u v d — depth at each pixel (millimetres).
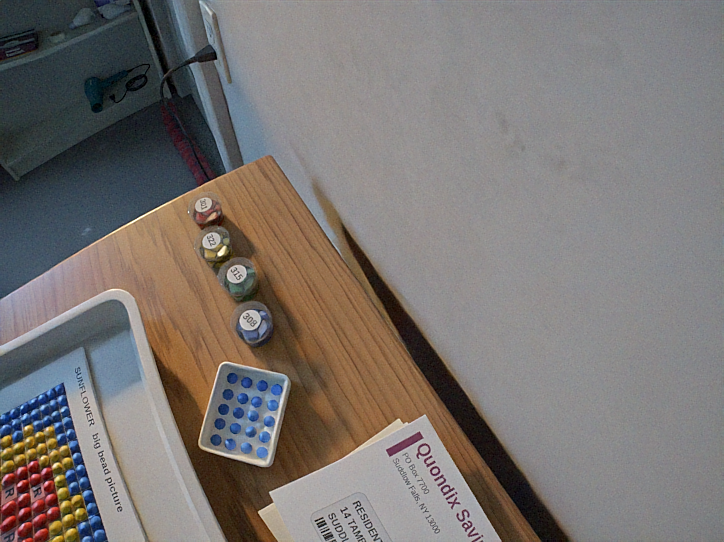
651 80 73
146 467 219
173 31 1204
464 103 140
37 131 1366
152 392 228
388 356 266
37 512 193
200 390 251
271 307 283
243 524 209
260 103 413
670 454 114
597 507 174
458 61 131
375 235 294
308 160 354
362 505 207
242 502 216
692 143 71
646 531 143
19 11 1093
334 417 245
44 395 231
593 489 172
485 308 200
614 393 133
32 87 1281
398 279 294
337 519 202
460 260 201
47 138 1337
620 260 108
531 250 147
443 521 201
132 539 191
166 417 220
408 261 262
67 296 283
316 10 200
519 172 133
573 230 122
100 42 1328
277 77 319
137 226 317
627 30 72
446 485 212
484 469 228
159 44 1412
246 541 203
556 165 116
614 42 76
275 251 306
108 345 260
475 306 208
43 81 1293
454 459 232
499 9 102
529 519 276
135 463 219
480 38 115
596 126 95
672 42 65
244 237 312
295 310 282
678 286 91
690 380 97
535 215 136
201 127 1456
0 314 272
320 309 282
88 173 1347
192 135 1428
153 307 281
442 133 162
